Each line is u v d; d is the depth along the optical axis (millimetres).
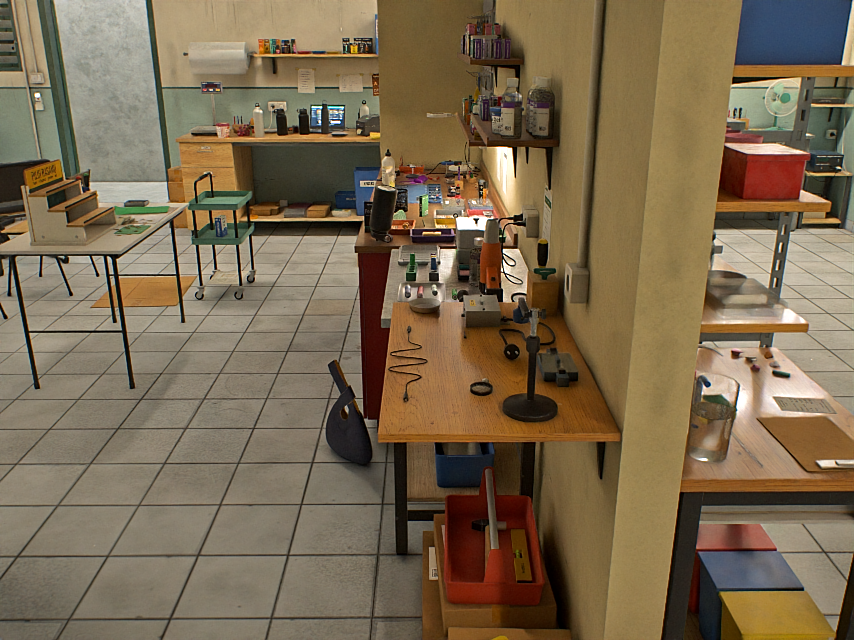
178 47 6852
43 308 4954
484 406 1567
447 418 1517
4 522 2758
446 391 1634
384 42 4708
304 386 3841
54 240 3584
